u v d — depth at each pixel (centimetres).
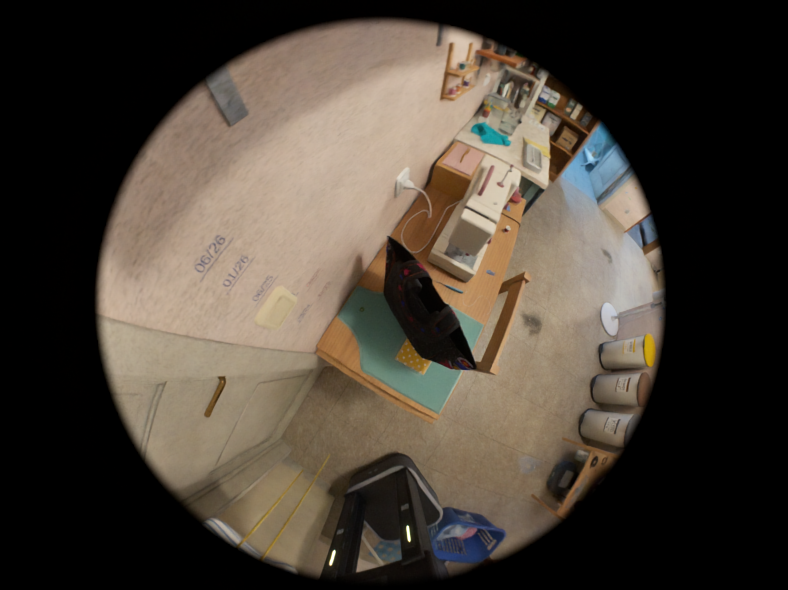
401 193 63.2
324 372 136.5
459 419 124.4
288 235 29.0
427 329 44.7
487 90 84.0
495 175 50.2
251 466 80.0
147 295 12.5
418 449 119.4
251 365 34.2
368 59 17.6
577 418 115.3
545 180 72.7
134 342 11.4
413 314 48.3
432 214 79.6
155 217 10.5
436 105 44.4
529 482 103.4
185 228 13.9
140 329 12.0
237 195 17.6
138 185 7.6
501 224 78.1
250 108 12.2
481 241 48.3
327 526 99.7
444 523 84.4
